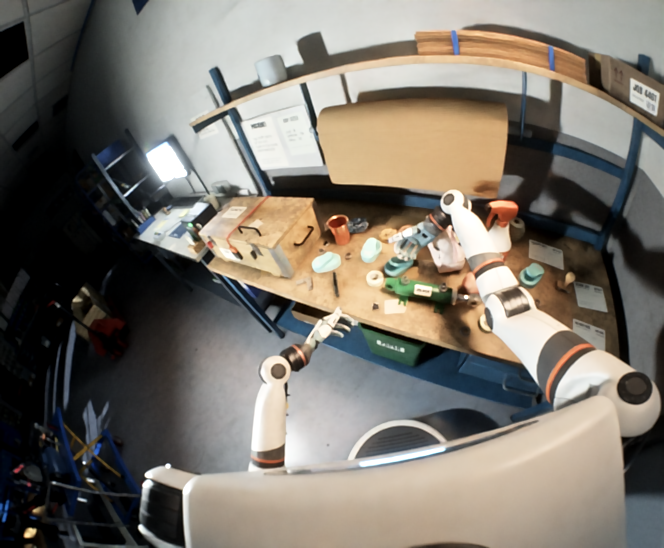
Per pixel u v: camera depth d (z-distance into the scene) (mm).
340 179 795
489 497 62
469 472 75
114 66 856
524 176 630
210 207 1240
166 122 1190
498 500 59
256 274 966
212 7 503
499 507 56
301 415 1354
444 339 593
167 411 1550
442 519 63
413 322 653
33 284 2435
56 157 3052
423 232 626
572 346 181
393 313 690
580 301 497
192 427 1427
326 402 1374
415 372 1188
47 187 4422
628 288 394
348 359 1527
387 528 67
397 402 1263
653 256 243
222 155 1252
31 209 4142
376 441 951
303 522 76
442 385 1098
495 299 377
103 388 1853
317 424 1295
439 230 580
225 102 907
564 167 506
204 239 1002
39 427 587
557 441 64
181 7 487
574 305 502
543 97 392
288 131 950
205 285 2089
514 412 993
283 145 1028
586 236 573
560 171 526
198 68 814
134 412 1590
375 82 648
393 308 701
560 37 183
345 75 667
